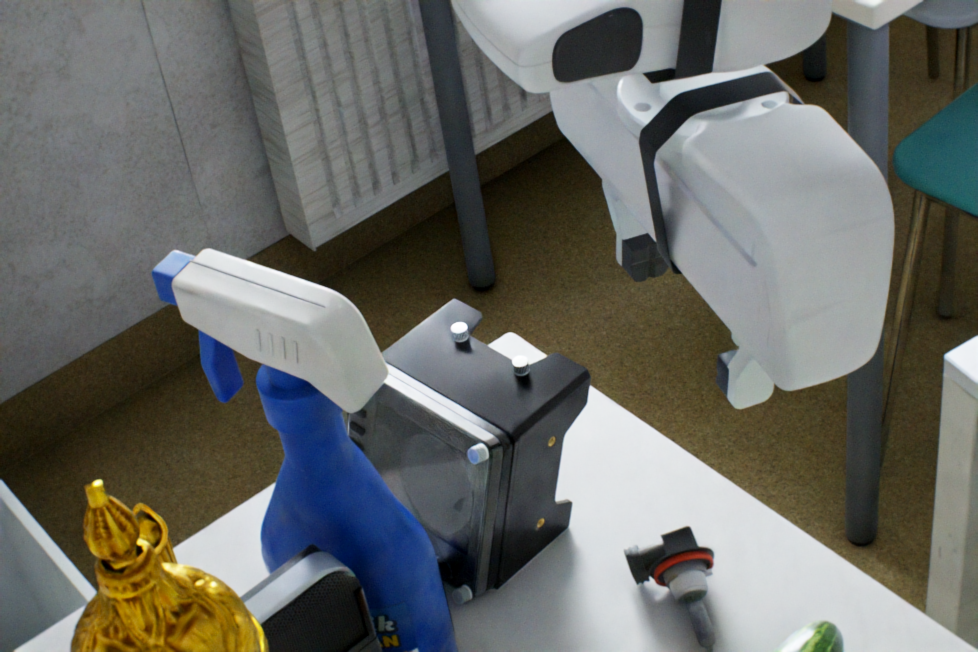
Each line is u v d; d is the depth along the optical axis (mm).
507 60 530
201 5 2062
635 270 692
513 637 770
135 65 2037
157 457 2155
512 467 762
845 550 1884
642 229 692
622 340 2216
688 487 830
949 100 2552
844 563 778
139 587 433
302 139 2139
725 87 581
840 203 538
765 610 763
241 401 2219
